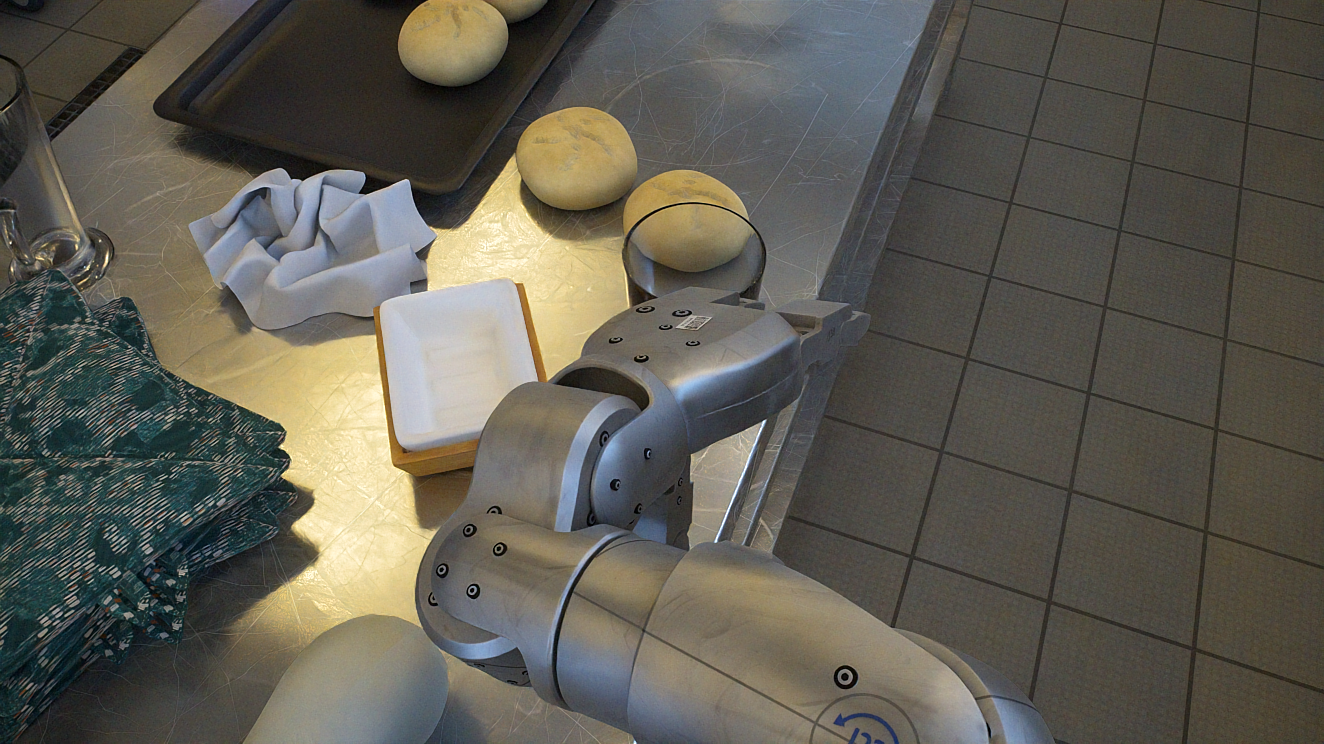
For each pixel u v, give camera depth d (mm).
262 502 643
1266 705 1495
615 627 323
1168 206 2072
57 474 603
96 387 635
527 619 336
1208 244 2013
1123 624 1566
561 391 383
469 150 821
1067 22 2415
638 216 755
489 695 591
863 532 1654
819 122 871
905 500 1687
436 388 682
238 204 753
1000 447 1746
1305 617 1572
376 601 624
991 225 2041
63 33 2387
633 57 920
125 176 833
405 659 532
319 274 726
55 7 2444
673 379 412
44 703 583
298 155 818
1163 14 2433
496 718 583
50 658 557
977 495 1693
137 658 603
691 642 307
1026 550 1636
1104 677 1519
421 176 829
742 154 848
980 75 2304
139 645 608
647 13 957
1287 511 1677
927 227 2038
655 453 386
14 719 551
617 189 798
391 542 646
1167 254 1998
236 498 604
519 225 802
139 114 876
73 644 566
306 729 509
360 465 678
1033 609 1579
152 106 882
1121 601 1587
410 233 774
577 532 351
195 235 768
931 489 1699
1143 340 1877
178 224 802
